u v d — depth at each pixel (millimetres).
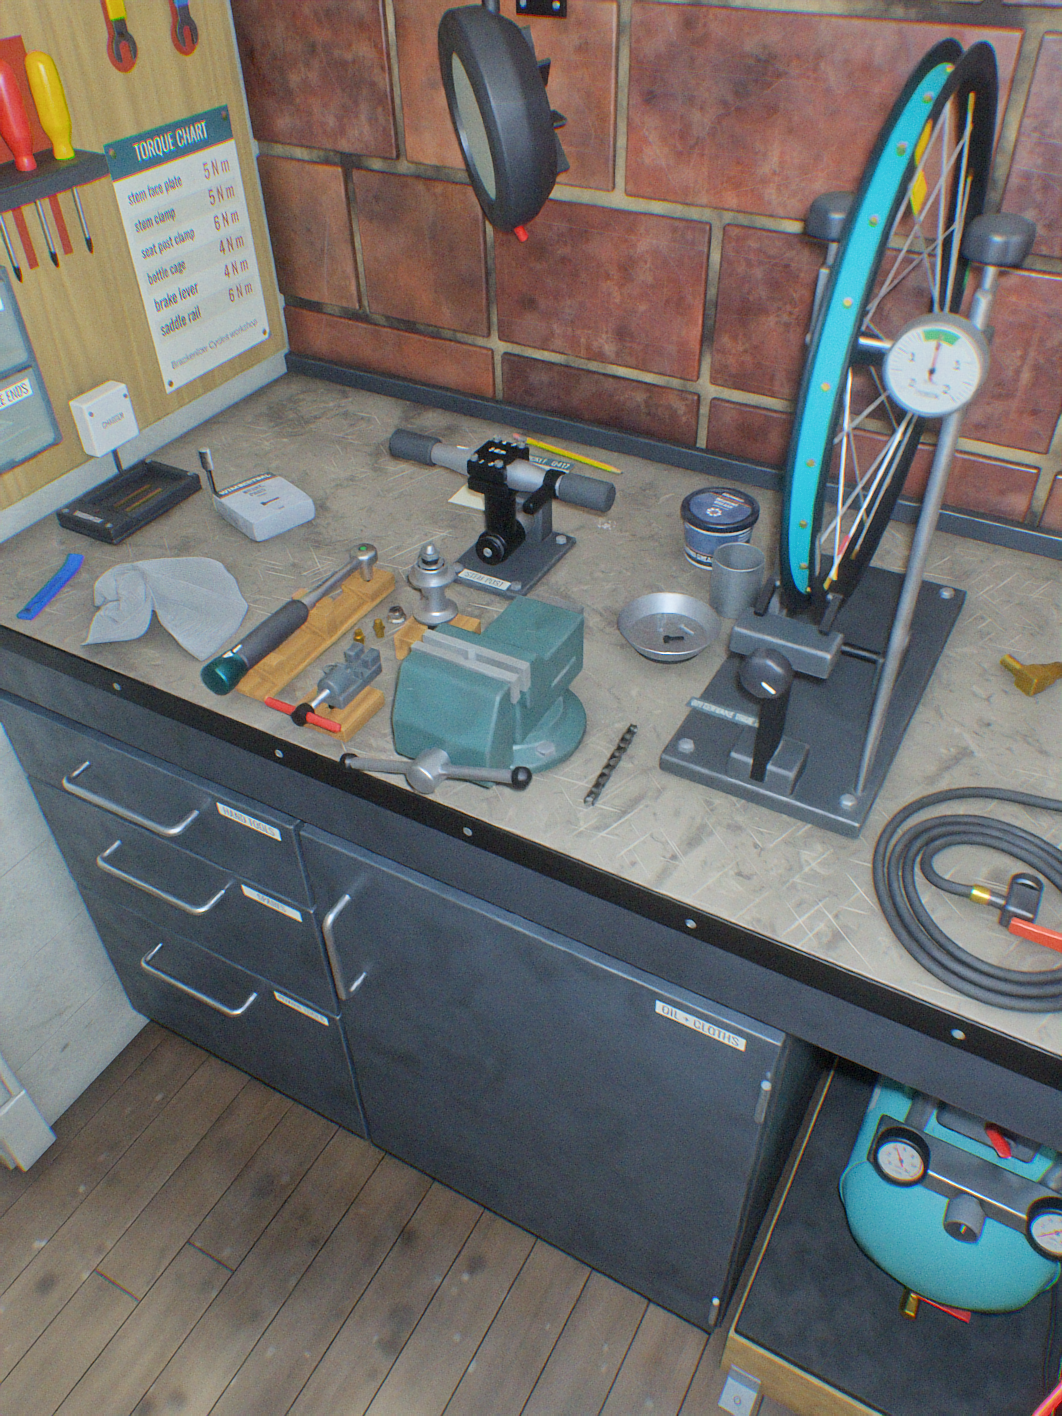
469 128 1184
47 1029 1644
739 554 1159
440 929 1105
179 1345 1481
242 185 1434
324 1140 1696
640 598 1139
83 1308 1518
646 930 930
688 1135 1103
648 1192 1224
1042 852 892
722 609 1151
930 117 672
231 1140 1699
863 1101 1578
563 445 1452
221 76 1351
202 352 1464
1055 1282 1211
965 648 1111
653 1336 1478
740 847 915
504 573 1210
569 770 988
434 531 1297
